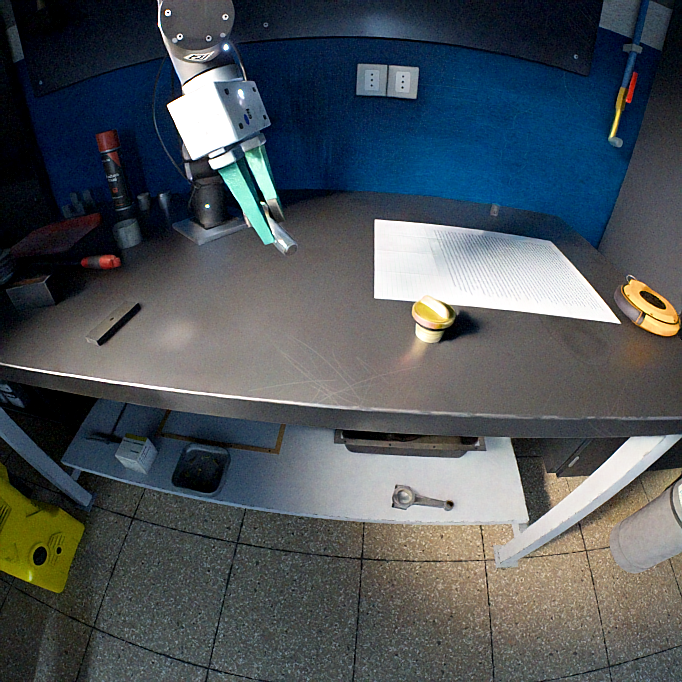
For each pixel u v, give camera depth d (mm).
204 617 772
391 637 751
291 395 341
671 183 547
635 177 673
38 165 817
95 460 886
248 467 911
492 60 612
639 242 692
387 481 887
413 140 786
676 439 391
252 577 877
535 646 684
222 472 892
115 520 964
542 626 725
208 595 823
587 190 789
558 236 710
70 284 522
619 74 551
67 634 651
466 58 621
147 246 624
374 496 854
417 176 853
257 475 894
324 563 920
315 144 819
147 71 674
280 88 718
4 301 491
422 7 539
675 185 536
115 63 635
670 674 517
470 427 336
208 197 617
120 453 826
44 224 989
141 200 795
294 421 355
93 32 565
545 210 858
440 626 766
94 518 957
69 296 490
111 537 917
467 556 921
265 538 973
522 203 858
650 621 654
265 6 559
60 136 783
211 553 923
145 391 350
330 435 999
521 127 714
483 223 727
